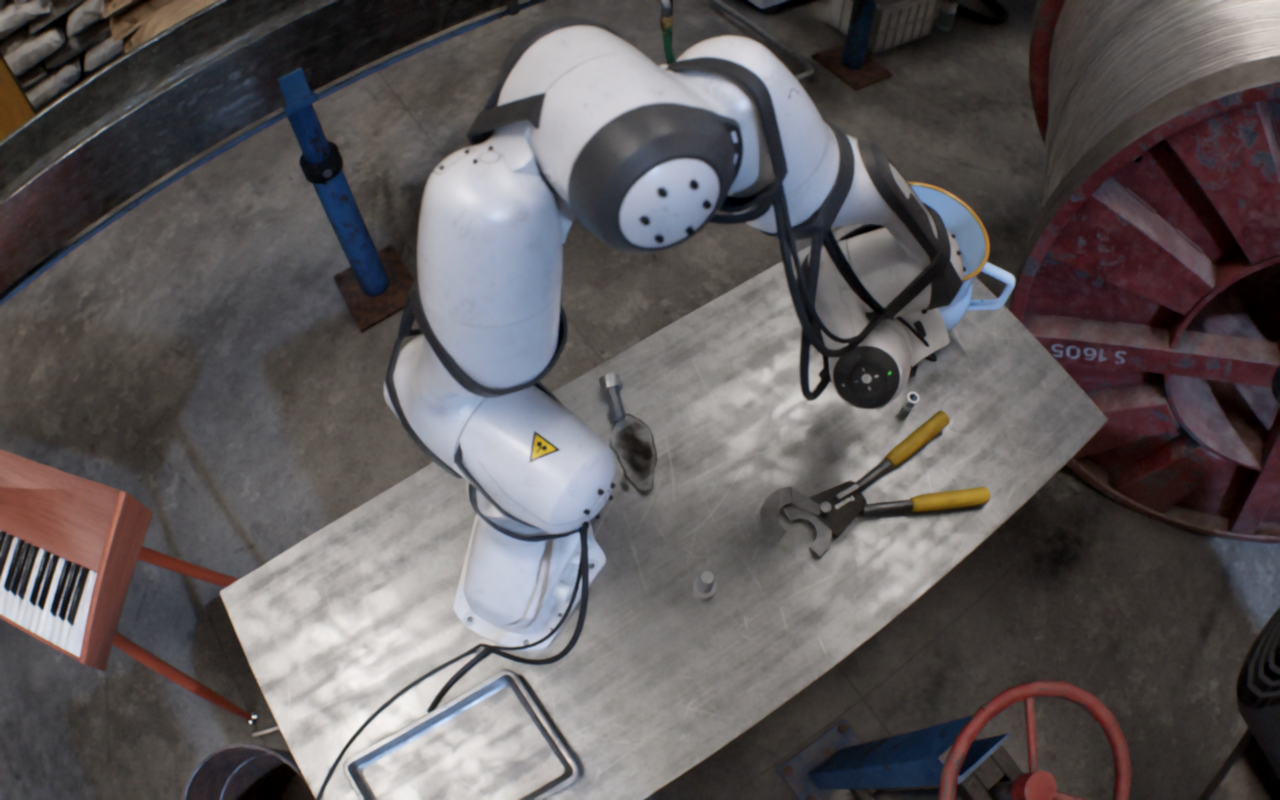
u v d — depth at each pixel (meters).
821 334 0.796
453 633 0.958
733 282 2.271
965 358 1.144
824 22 2.959
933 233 0.686
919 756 0.930
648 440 1.087
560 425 0.672
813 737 1.653
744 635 0.953
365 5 1.394
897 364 0.738
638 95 0.441
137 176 1.339
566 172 0.459
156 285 2.344
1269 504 1.557
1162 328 1.395
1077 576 1.806
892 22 2.739
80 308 2.317
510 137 0.501
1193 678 1.632
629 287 2.267
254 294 2.300
